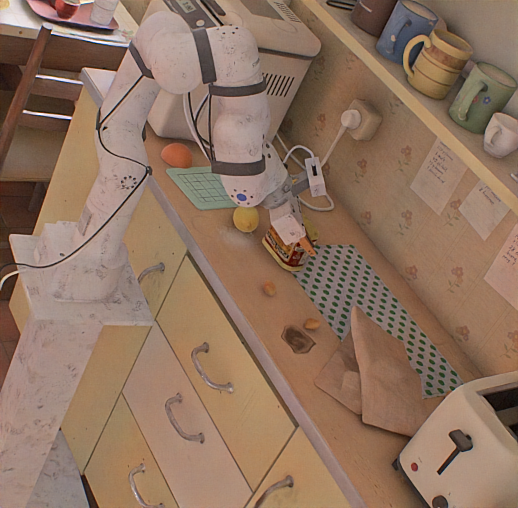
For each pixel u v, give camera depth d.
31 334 1.616
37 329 1.590
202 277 1.640
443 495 1.271
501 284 1.639
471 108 1.440
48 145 2.441
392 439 1.419
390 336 1.618
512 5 1.602
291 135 2.124
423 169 1.787
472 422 1.237
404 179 1.834
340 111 1.986
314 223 1.864
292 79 1.910
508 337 1.633
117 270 1.502
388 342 1.586
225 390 1.557
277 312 1.560
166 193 1.715
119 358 1.890
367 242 1.895
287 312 1.573
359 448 1.370
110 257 1.499
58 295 1.487
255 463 1.511
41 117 2.184
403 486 1.344
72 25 2.387
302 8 2.085
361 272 1.784
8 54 2.375
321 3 1.681
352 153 1.957
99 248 1.472
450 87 1.514
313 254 1.594
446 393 1.562
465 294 1.711
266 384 1.483
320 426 1.372
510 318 1.629
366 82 1.919
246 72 1.326
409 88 1.508
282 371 1.438
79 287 1.483
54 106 2.613
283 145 2.060
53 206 2.144
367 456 1.363
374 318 1.671
